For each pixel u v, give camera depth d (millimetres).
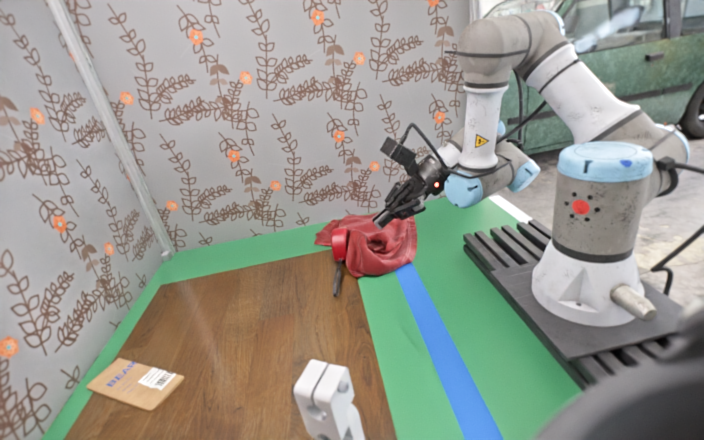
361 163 880
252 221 899
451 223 817
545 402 402
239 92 771
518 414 395
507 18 466
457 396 425
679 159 445
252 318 612
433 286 620
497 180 583
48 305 514
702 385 136
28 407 453
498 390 424
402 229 809
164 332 615
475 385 435
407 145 879
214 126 792
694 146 2930
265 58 752
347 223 858
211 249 885
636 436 140
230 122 794
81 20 677
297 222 919
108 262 665
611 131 456
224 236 904
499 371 447
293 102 797
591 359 398
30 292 490
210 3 697
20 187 508
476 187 561
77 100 671
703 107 2930
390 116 843
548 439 119
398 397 436
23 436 440
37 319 492
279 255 805
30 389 461
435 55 802
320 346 529
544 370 439
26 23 583
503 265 590
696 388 136
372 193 918
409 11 757
